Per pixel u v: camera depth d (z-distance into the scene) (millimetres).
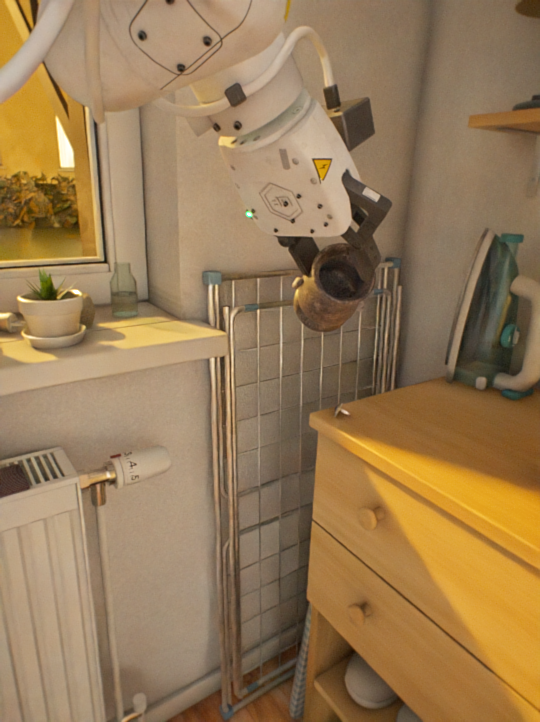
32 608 721
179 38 248
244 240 892
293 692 1091
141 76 273
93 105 277
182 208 810
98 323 823
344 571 785
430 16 981
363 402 818
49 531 701
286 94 357
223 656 1077
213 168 820
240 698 1119
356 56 912
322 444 779
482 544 564
